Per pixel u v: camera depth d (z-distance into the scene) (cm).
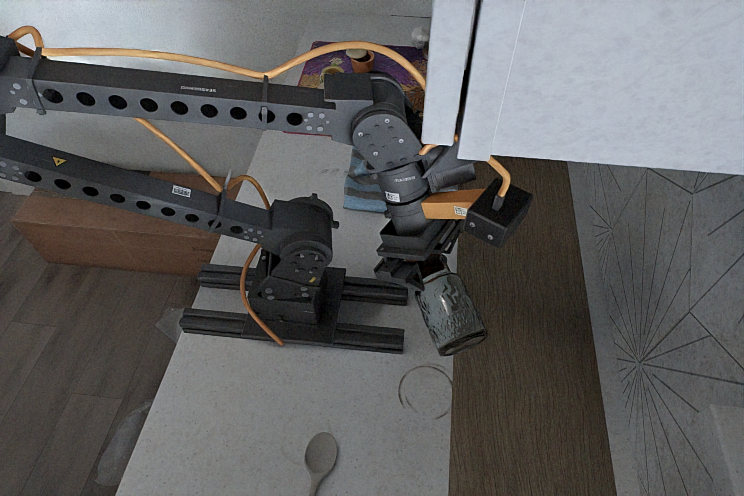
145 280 196.0
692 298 57.0
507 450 68.0
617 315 77.3
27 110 184.8
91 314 186.9
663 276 64.2
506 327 79.4
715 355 51.8
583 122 27.2
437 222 60.6
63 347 178.7
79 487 150.5
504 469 66.5
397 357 76.6
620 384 73.7
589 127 27.4
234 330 76.5
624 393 72.2
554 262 87.1
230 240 90.7
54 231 182.6
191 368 75.7
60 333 182.1
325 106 49.1
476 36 23.6
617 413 71.1
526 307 81.6
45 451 157.0
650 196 70.0
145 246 183.8
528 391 73.0
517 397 72.5
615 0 22.0
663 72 24.4
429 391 73.3
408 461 67.4
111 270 199.0
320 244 63.2
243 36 149.8
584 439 68.8
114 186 54.8
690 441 54.7
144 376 171.8
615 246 80.7
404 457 67.7
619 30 23.0
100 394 168.1
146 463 67.4
